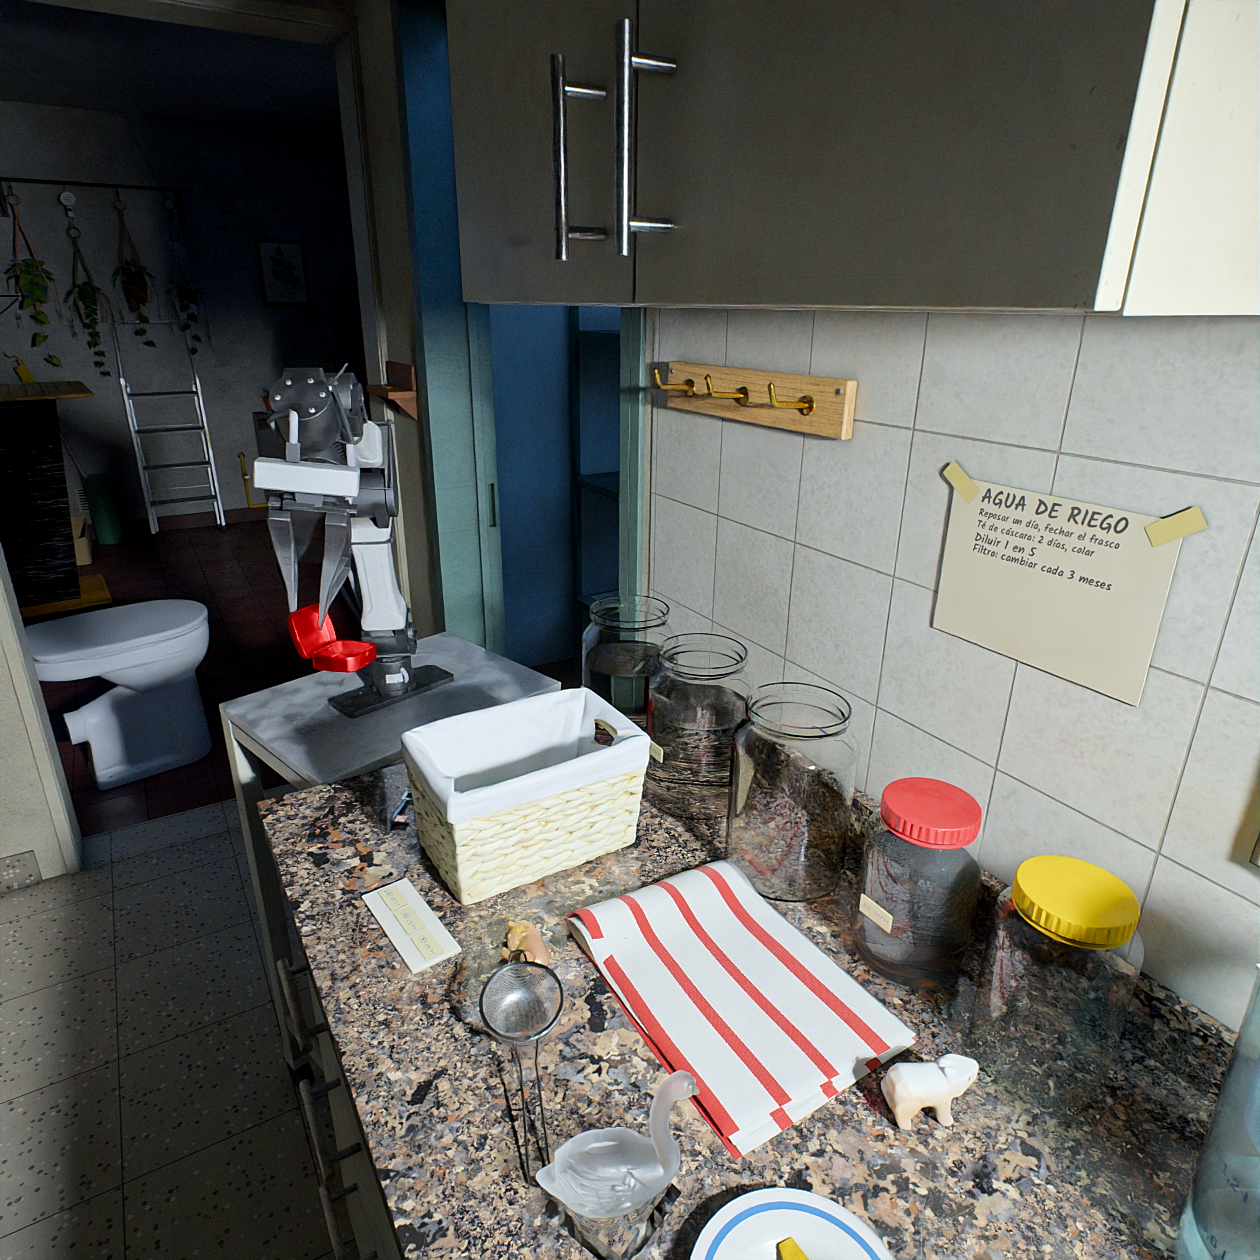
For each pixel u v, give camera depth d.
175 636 2.598
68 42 3.464
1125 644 0.658
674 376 1.096
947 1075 0.617
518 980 0.730
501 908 0.851
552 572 2.738
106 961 1.954
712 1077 0.658
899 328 0.792
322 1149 0.924
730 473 1.054
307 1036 0.840
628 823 0.931
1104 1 0.322
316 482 0.758
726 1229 0.543
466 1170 0.595
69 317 4.940
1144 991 0.680
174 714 2.734
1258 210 0.382
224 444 5.581
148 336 5.171
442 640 1.598
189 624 2.612
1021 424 0.702
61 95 4.376
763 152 0.493
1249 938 0.620
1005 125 0.364
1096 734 0.695
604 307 2.534
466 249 0.899
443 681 1.409
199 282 5.218
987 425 0.730
